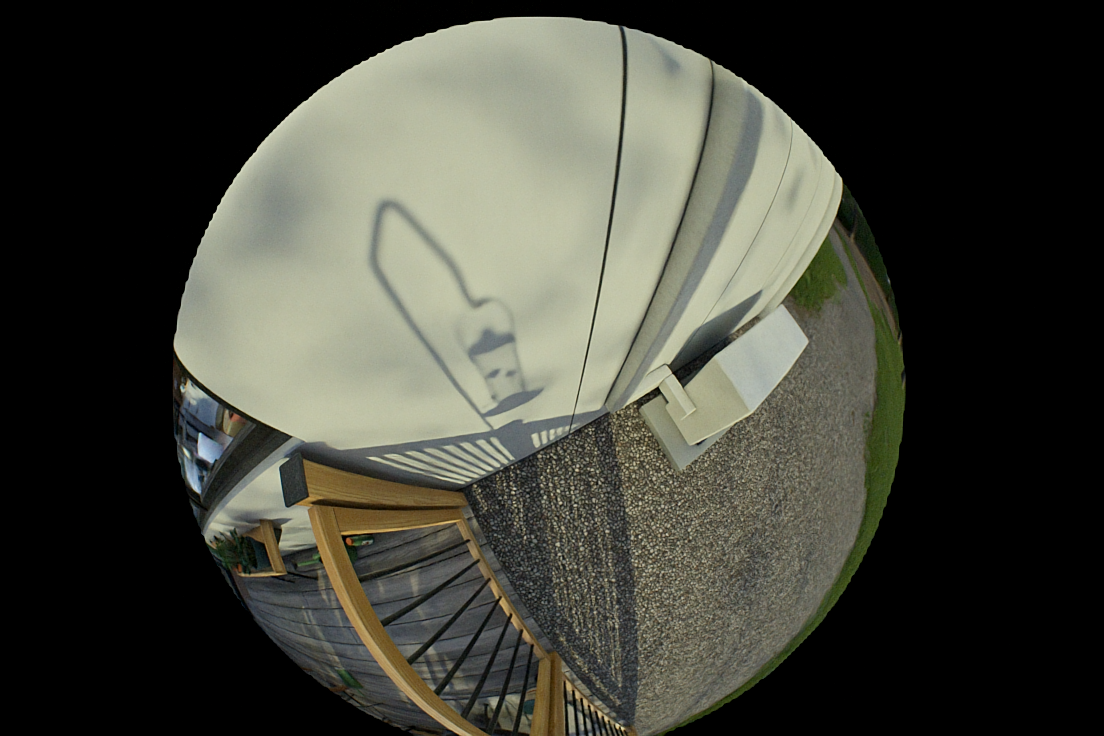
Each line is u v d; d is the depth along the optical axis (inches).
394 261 8.39
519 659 32.67
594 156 7.95
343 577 10.92
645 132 7.16
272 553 15.64
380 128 3.85
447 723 4.91
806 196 14.57
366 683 21.98
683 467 46.88
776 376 29.64
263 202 2.92
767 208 15.27
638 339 26.21
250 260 4.01
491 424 27.45
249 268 4.18
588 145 7.38
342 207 5.40
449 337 13.75
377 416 15.97
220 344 4.65
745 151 6.32
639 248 14.59
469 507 46.89
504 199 8.47
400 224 7.27
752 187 12.02
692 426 43.35
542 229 10.59
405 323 11.28
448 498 38.74
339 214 5.53
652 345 24.49
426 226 7.92
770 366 30.37
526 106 5.18
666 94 5.00
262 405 8.70
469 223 8.74
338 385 11.69
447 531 44.96
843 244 153.36
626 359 30.73
